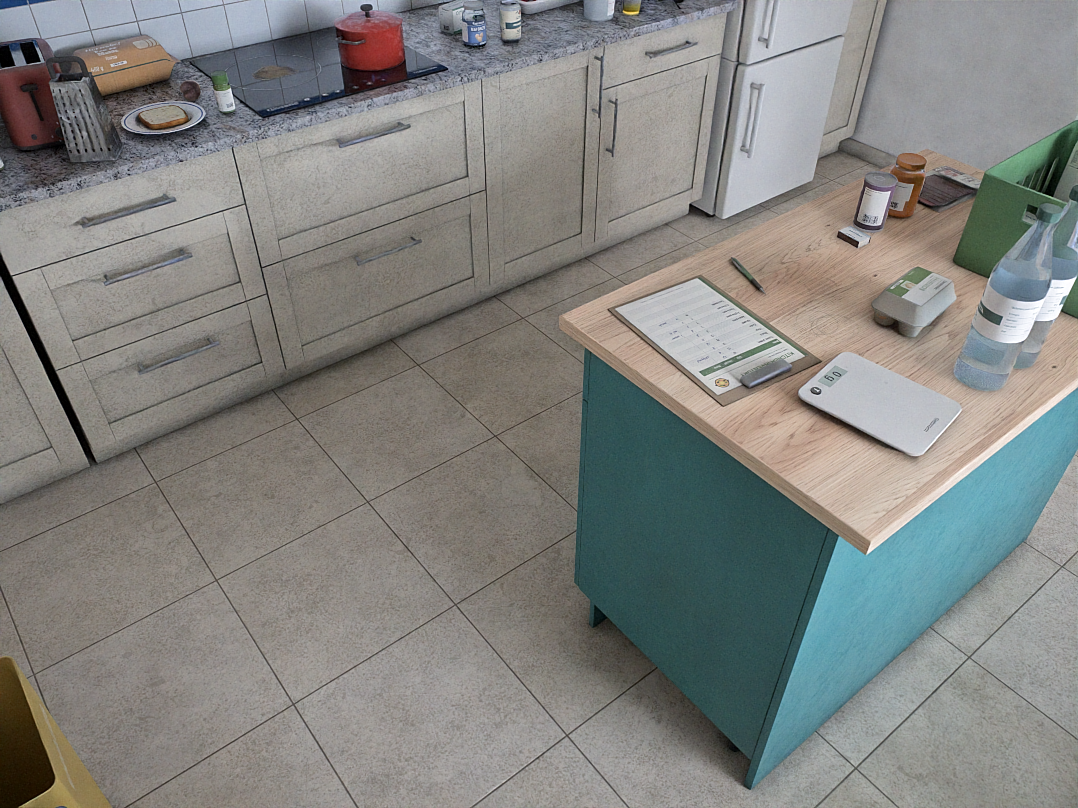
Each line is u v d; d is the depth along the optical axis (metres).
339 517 2.438
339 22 2.526
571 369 2.949
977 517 1.858
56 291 2.194
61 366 2.297
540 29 2.868
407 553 2.343
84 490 2.509
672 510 1.654
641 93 3.118
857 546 1.248
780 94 3.446
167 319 2.418
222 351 2.592
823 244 1.837
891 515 1.260
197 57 2.648
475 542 2.374
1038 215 1.297
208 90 2.451
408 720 1.977
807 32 3.349
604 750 1.927
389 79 2.507
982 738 1.955
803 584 1.430
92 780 1.694
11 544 2.356
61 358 2.286
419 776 1.879
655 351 1.551
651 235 3.631
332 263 2.674
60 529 2.397
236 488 2.519
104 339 2.333
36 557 2.323
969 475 1.623
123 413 2.493
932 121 3.839
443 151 2.716
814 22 3.343
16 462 2.359
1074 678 2.071
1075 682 2.063
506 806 1.832
